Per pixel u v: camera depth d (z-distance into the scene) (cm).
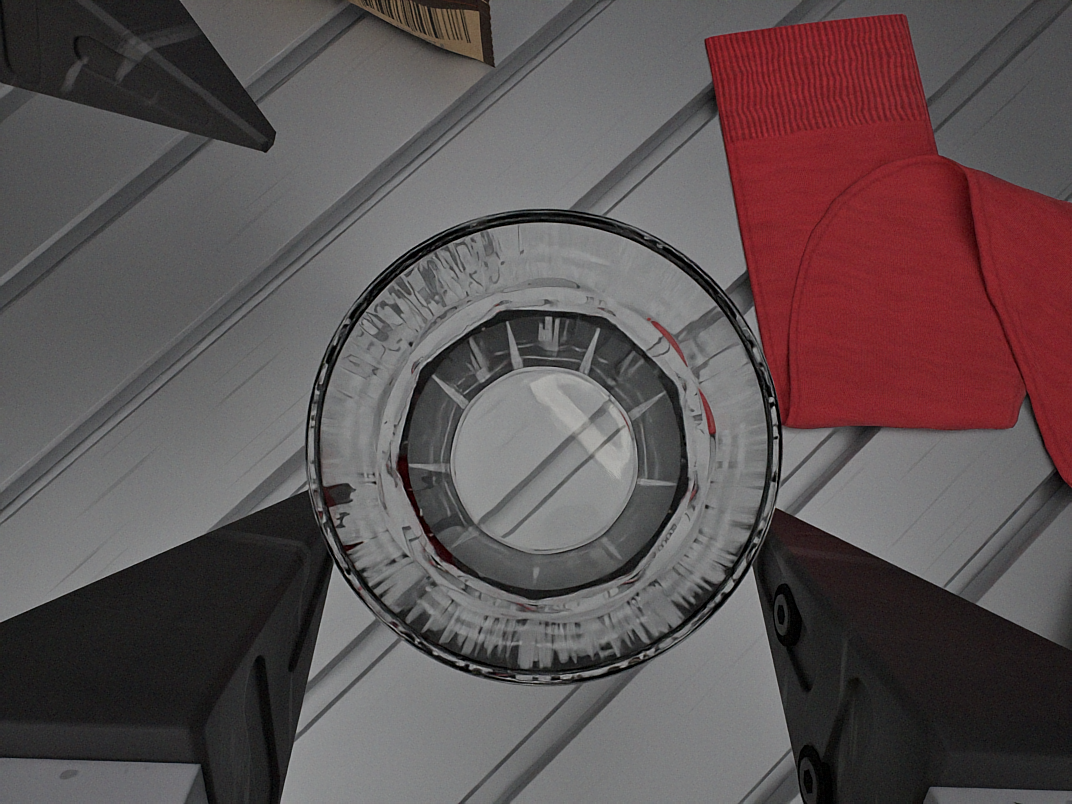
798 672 10.3
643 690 25.5
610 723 25.3
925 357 26.8
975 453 26.8
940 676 8.0
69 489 26.8
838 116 28.9
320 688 26.7
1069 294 27.2
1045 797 7.0
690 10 30.0
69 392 27.4
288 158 29.0
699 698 25.4
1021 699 7.6
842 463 26.9
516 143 29.1
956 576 26.2
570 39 29.8
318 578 11.2
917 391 26.2
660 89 29.4
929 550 26.2
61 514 26.6
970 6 30.0
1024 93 29.3
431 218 28.5
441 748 25.2
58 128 29.3
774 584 11.4
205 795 6.9
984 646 8.6
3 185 28.9
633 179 30.1
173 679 7.1
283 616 9.1
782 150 28.7
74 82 14.9
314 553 10.5
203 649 7.6
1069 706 7.6
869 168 28.5
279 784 9.3
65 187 28.8
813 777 9.4
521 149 29.0
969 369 26.7
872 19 29.7
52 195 28.8
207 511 26.6
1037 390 26.8
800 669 10.3
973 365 26.8
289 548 10.1
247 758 8.0
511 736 25.2
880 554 26.2
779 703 25.4
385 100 29.4
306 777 25.0
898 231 27.9
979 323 27.3
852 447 27.4
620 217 28.5
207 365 27.6
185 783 6.6
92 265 28.3
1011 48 31.0
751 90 29.1
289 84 29.6
